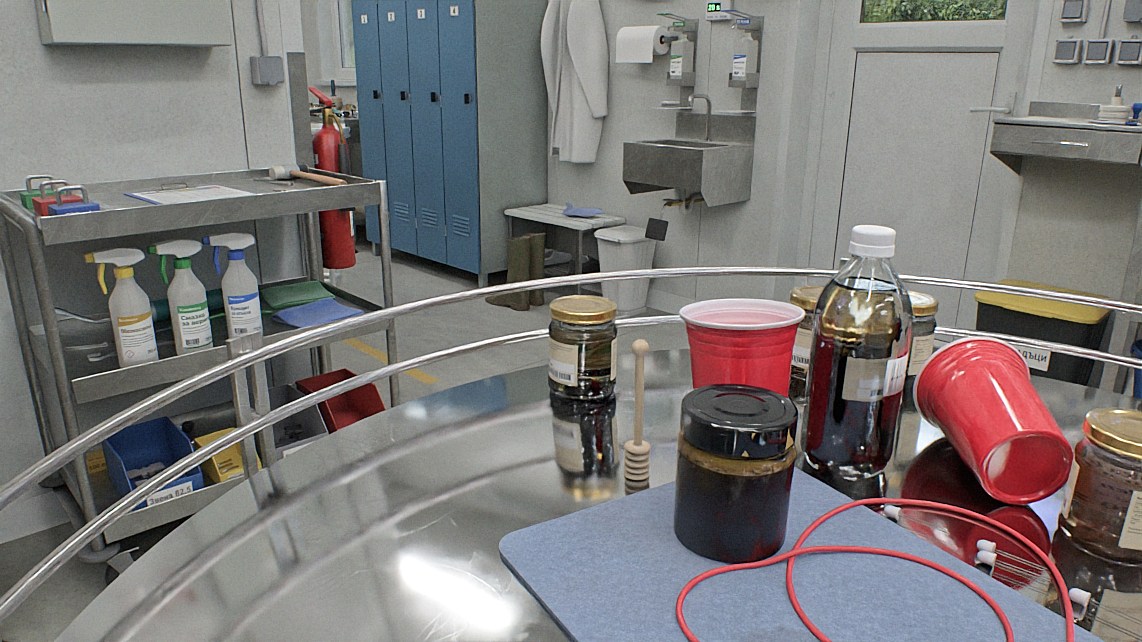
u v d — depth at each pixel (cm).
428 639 41.8
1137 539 47.4
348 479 58.3
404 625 42.9
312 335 63.2
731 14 314.1
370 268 468.9
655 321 86.3
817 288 80.0
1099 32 233.7
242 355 57.8
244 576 46.8
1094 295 242.9
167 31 180.9
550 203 437.9
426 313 382.8
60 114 180.6
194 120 202.2
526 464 61.0
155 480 50.8
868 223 325.4
